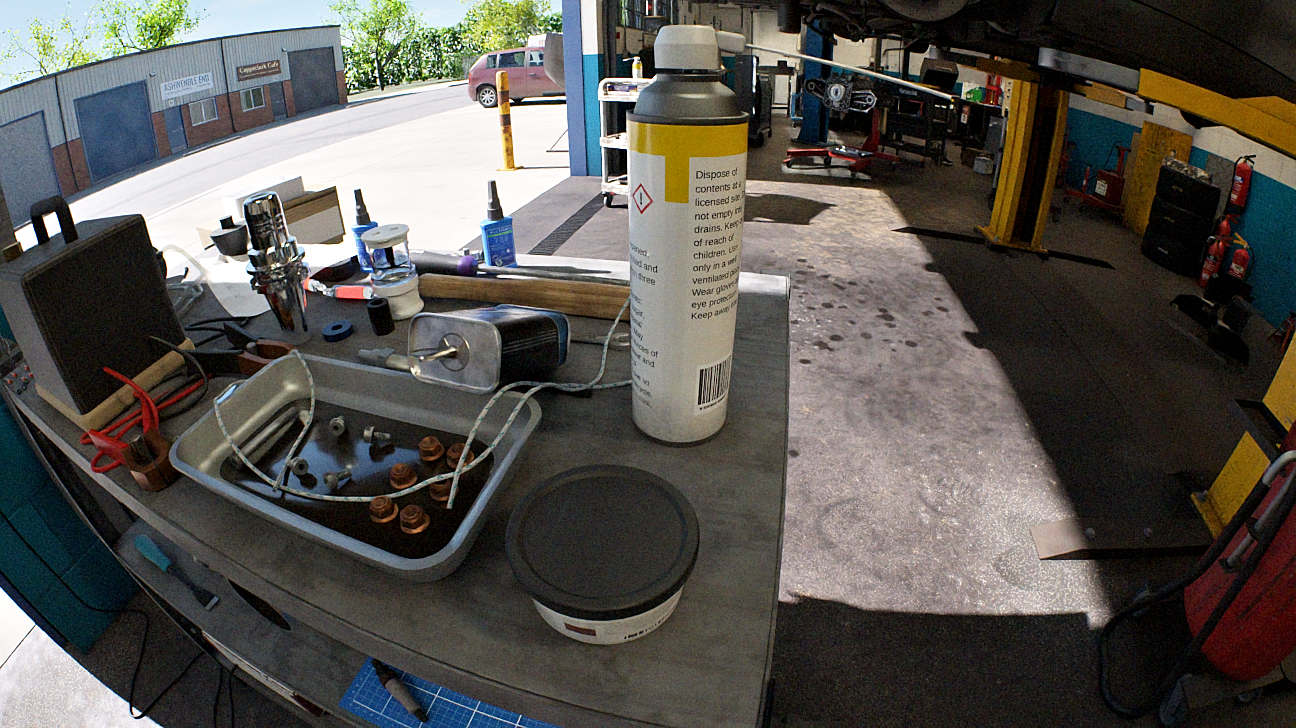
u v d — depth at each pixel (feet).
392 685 1.562
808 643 3.254
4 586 1.998
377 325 1.572
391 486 0.977
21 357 2.044
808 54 19.495
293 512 0.897
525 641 0.737
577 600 0.653
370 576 0.828
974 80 26.929
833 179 15.314
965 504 4.218
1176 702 1.777
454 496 0.954
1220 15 2.194
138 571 1.866
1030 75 7.647
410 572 0.713
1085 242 11.183
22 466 2.214
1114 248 10.948
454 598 0.802
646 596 0.657
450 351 1.081
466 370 1.101
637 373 1.103
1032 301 7.913
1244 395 4.900
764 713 0.621
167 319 1.364
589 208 12.457
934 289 8.308
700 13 29.954
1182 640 2.342
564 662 0.706
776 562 0.863
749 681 0.666
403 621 0.754
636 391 1.133
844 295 8.102
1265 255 7.094
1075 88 7.576
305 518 0.888
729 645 0.723
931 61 26.172
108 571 2.911
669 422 1.102
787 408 1.243
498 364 1.062
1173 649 2.318
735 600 0.796
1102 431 4.810
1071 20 3.016
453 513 0.922
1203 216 8.504
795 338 6.964
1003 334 6.917
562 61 16.506
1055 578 3.310
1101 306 7.751
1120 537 3.317
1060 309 7.480
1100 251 10.613
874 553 3.891
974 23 5.977
